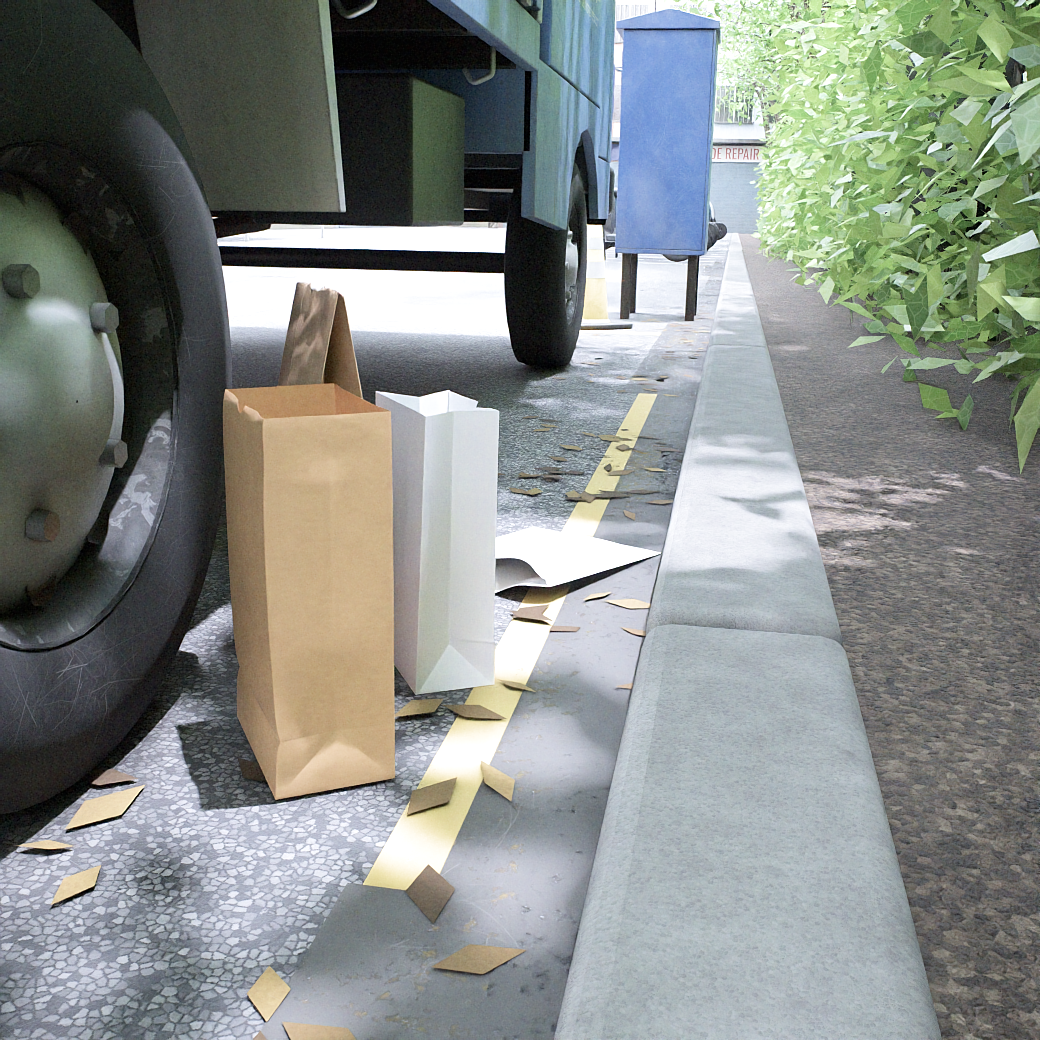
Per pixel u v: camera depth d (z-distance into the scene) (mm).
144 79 847
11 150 717
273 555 781
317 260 3327
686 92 4629
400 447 1022
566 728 959
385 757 856
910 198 1888
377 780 857
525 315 3022
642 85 4653
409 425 997
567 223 2998
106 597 869
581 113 2992
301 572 792
